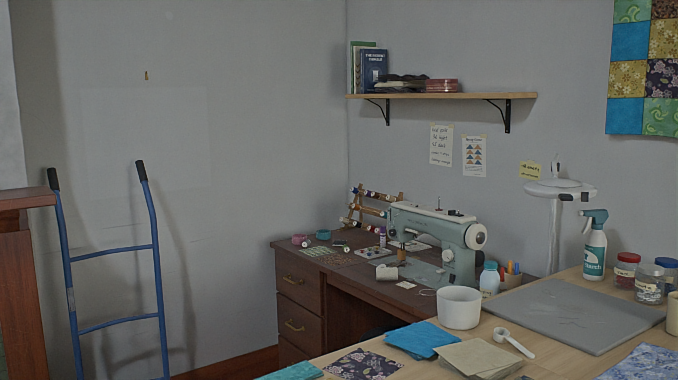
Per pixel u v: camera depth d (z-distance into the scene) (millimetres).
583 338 1194
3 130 1640
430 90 2072
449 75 2176
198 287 2433
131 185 2202
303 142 2652
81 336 2163
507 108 1952
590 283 1566
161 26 2184
